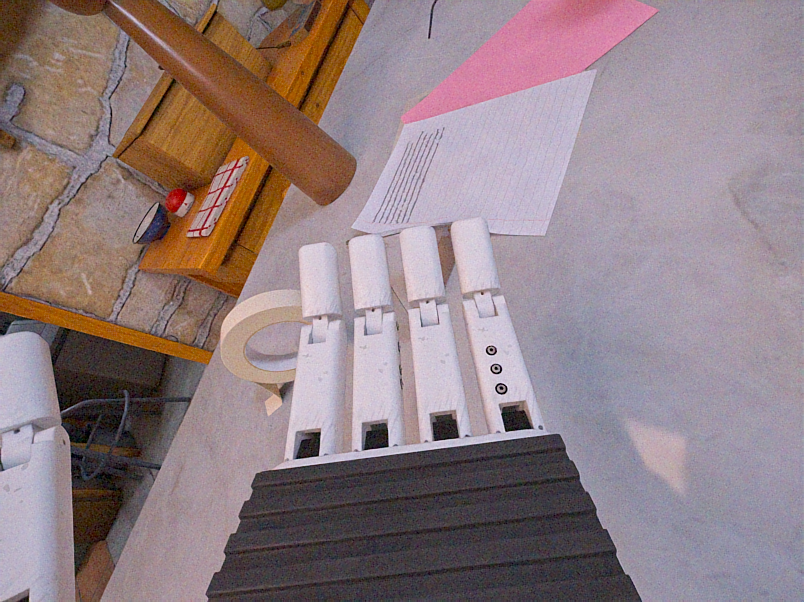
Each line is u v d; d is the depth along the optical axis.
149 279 1.118
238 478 0.351
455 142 0.348
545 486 0.072
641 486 0.166
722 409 0.159
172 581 0.350
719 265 0.181
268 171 0.859
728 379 0.162
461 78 0.387
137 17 0.298
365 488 0.077
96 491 2.199
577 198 0.245
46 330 2.273
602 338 0.201
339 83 0.609
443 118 0.377
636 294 0.199
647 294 0.195
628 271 0.206
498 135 0.315
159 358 2.702
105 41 1.008
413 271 0.129
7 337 0.102
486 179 0.304
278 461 0.325
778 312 0.161
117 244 1.055
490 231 0.275
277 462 0.325
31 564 0.075
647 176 0.221
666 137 0.224
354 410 0.107
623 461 0.173
